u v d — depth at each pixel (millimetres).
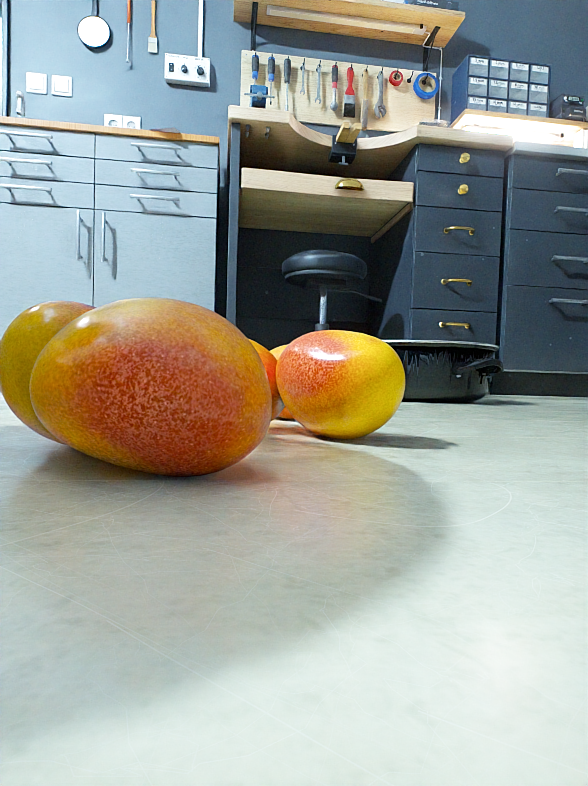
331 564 140
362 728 75
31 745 70
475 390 1083
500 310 1796
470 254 1751
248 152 1833
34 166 1692
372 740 73
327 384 374
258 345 447
